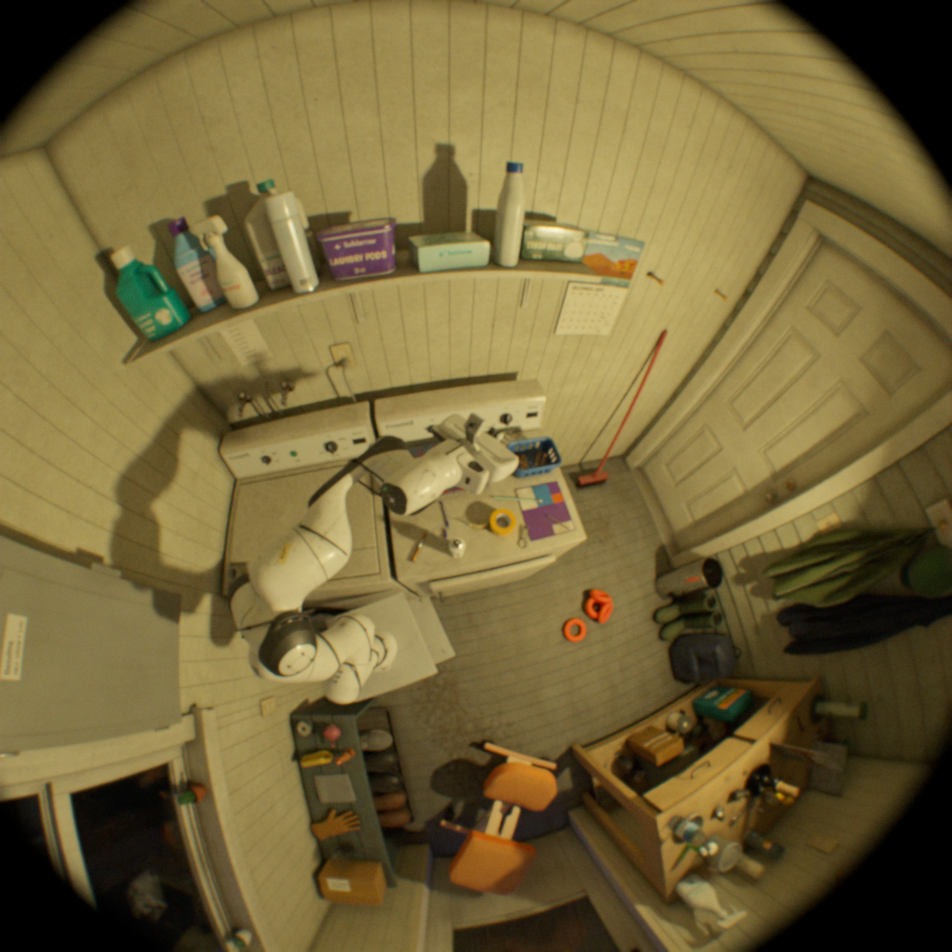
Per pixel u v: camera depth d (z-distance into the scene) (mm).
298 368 941
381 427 1045
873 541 394
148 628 393
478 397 1068
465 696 1353
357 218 562
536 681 1388
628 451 2136
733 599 1157
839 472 565
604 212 610
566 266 619
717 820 324
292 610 377
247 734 634
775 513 904
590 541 1844
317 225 547
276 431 988
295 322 781
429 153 448
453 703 1330
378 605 990
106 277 361
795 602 750
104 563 379
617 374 1314
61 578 219
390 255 526
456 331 966
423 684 1388
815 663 561
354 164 437
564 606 1624
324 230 482
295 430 989
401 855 721
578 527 963
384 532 957
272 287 549
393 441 584
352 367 997
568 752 1133
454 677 1413
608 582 1689
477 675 1419
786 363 801
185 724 416
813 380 680
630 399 1528
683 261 747
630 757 965
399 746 1178
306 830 575
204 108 196
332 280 560
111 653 274
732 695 890
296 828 541
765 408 982
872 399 418
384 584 914
